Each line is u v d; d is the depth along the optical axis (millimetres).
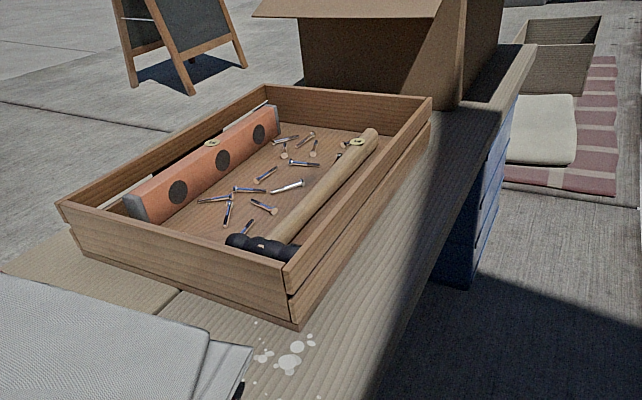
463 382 827
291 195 583
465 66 787
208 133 668
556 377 824
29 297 328
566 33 2035
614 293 972
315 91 722
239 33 3392
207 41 2395
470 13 734
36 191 1595
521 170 1386
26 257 547
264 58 2774
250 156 690
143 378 264
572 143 1360
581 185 1289
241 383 371
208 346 282
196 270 432
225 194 602
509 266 1060
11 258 1284
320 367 375
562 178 1327
